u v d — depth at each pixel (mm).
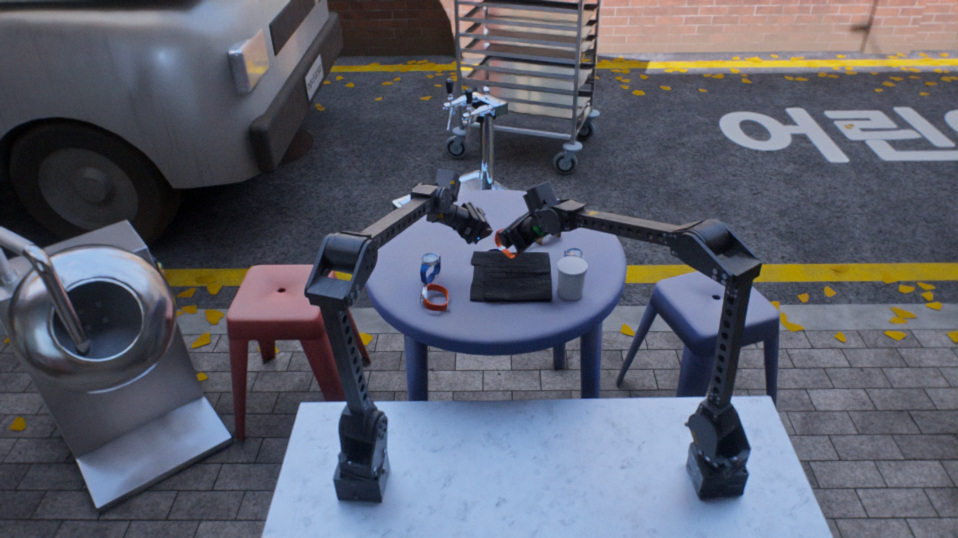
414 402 1661
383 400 2343
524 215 1733
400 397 2353
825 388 2355
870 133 3960
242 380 2094
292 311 2016
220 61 2616
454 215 1650
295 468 1509
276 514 1416
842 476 2064
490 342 1577
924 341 2538
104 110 2638
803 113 4198
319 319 2016
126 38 2512
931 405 2285
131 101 2623
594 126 3892
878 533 1908
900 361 2455
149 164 2810
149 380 2171
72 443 2095
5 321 1852
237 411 2156
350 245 1192
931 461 2102
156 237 3025
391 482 1476
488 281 1736
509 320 1629
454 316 1644
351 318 2323
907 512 1960
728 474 1388
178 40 2537
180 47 2547
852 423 2229
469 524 1391
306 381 2422
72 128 2701
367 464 1390
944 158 3698
